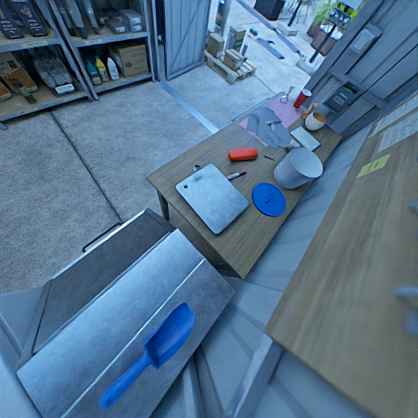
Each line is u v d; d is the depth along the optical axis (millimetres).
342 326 212
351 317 212
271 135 963
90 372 389
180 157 757
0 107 1484
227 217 645
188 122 2123
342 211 417
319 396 233
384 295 202
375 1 778
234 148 863
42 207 1322
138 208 1497
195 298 504
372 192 381
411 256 212
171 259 535
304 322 259
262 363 297
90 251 699
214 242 622
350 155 922
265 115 1051
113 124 1836
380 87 955
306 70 3609
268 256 699
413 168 336
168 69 2251
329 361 194
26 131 1566
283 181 791
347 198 447
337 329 214
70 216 1341
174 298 491
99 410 368
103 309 443
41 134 1588
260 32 4059
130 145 1768
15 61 1439
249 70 2832
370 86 947
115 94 2039
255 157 848
